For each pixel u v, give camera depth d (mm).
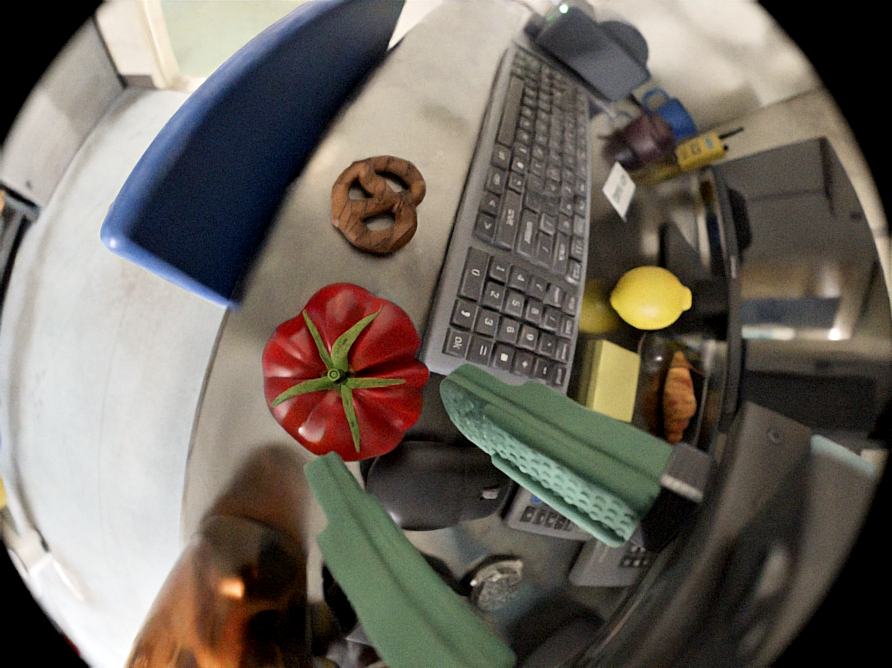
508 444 81
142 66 445
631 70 243
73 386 529
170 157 78
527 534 234
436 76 219
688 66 287
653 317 233
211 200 128
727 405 226
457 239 204
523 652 237
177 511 665
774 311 193
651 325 242
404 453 172
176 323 713
